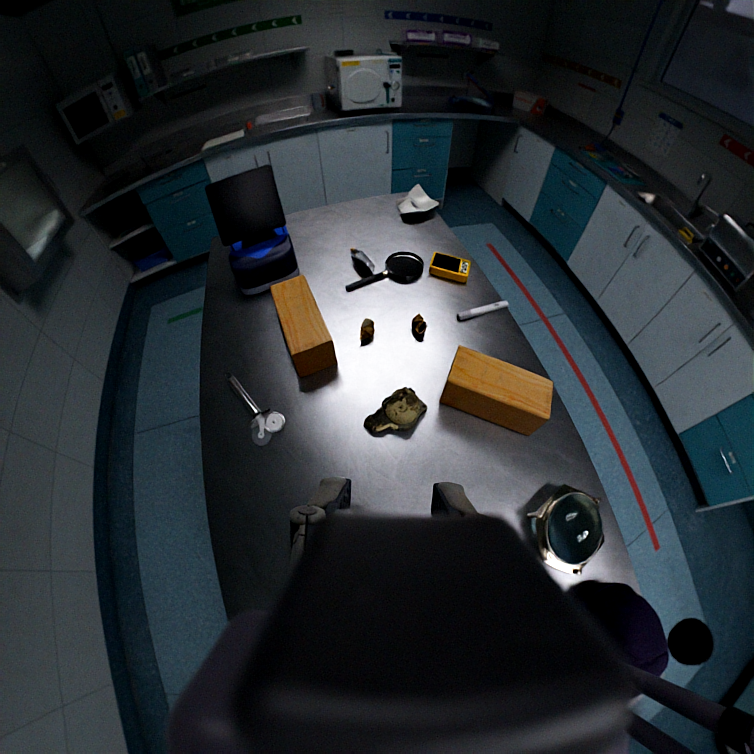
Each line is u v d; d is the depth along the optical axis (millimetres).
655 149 1238
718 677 599
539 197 2010
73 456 1098
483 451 549
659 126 1118
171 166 1413
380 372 636
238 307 736
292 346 562
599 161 1417
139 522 1225
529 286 2004
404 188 2198
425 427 576
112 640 822
